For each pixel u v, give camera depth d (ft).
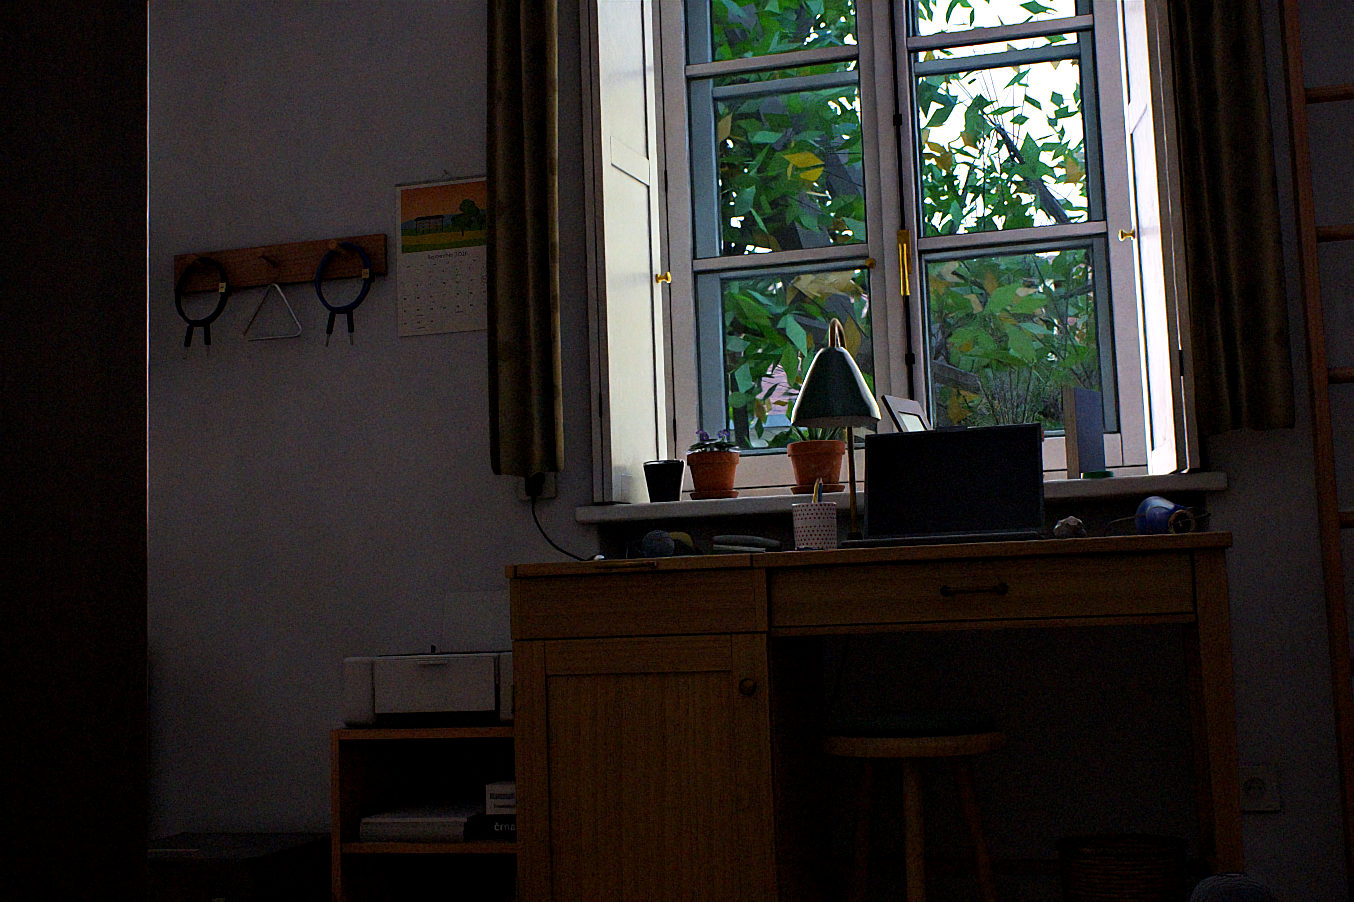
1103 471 9.858
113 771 0.728
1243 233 9.600
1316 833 9.476
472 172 11.319
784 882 8.679
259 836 10.920
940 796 10.639
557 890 8.850
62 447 0.706
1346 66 9.846
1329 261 9.763
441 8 11.507
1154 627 10.387
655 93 12.184
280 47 11.822
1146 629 10.399
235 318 11.704
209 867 9.906
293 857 10.292
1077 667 10.489
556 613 8.988
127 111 0.771
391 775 10.528
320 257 11.503
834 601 8.638
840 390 9.335
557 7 11.269
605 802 8.827
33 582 0.681
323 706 11.225
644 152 11.625
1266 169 9.439
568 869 8.845
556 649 8.962
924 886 8.462
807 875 9.341
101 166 0.747
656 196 11.723
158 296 11.891
